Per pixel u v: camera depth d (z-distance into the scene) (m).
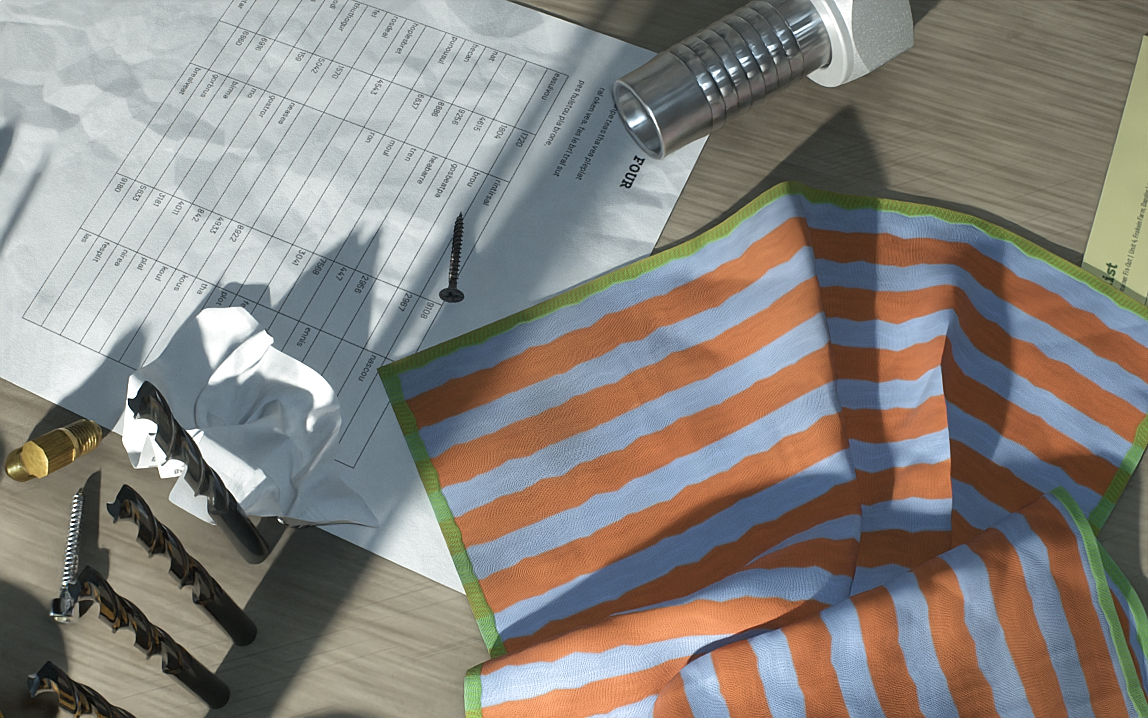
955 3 0.531
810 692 0.408
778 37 0.480
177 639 0.443
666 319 0.480
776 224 0.476
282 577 0.451
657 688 0.426
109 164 0.515
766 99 0.493
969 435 0.459
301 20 0.538
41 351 0.485
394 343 0.481
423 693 0.434
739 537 0.448
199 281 0.494
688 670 0.411
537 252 0.493
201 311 0.489
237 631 0.426
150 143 0.518
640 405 0.468
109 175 0.513
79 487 0.465
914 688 0.412
